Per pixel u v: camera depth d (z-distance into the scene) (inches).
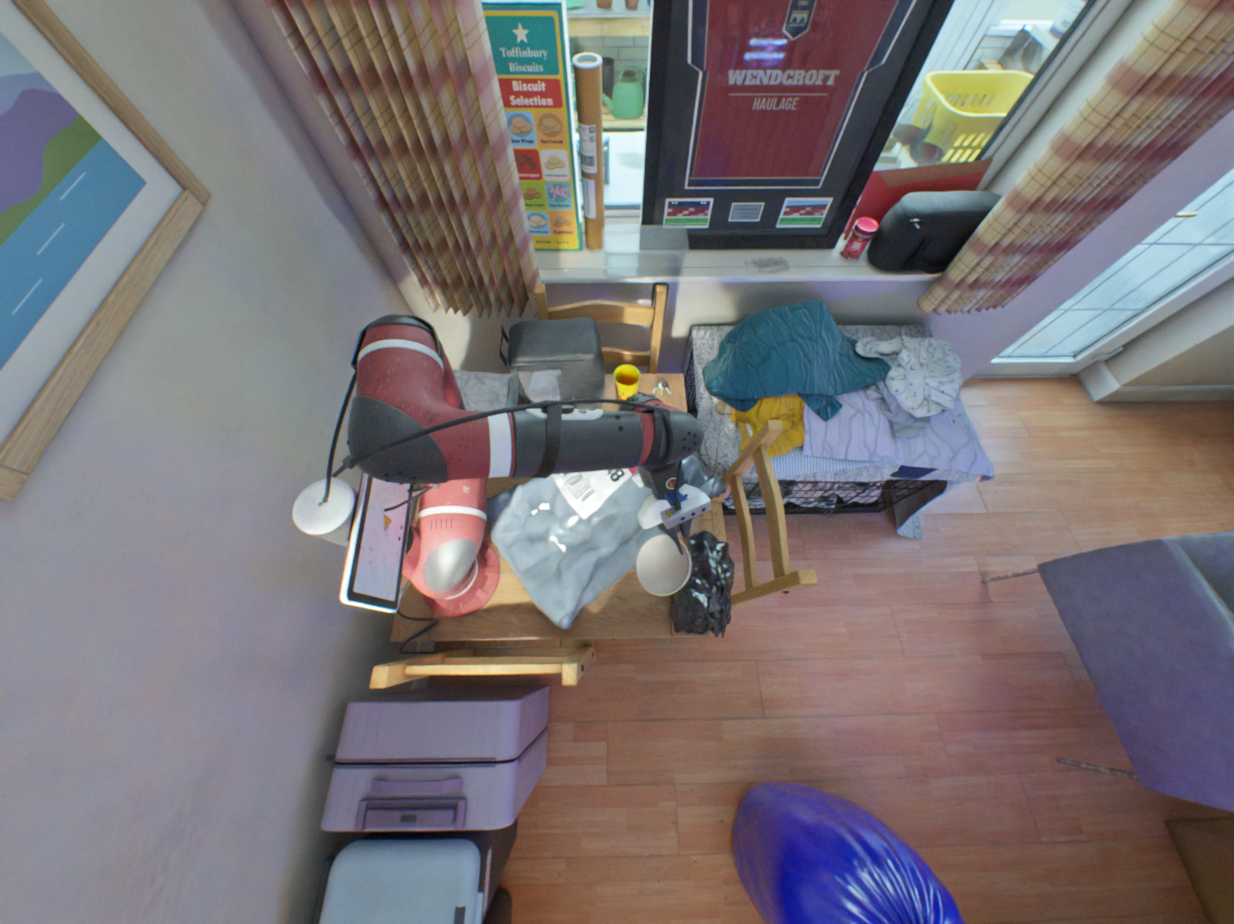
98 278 23.79
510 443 20.66
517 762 41.30
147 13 26.73
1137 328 78.66
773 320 55.68
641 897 54.75
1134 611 50.30
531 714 48.52
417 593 43.88
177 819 28.02
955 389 54.79
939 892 39.80
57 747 21.94
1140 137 37.77
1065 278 59.68
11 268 20.17
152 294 27.14
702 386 60.88
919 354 55.68
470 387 52.74
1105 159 39.69
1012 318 66.96
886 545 75.58
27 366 20.76
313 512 22.97
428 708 41.94
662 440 24.21
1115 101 35.39
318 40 32.15
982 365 78.14
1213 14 30.16
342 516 23.02
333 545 44.83
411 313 63.33
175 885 27.72
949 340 71.63
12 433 20.07
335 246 45.75
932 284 60.48
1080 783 59.95
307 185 41.49
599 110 43.78
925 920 37.61
